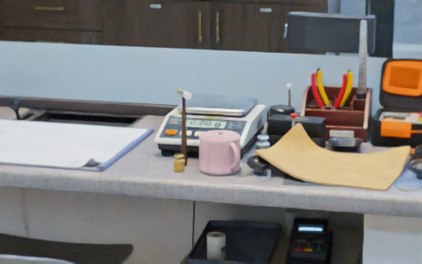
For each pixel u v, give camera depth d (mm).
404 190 2289
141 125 2804
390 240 2324
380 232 2325
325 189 2303
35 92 2988
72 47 2935
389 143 2593
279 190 2316
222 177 2385
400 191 2289
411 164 2358
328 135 2654
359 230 2860
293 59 2806
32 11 7174
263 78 2835
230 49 6927
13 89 3001
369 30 2837
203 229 2959
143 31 7032
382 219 2318
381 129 2584
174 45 7005
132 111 2908
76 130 2732
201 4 6907
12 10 7205
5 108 2978
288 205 2316
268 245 2709
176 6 6946
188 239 2975
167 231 2984
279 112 2693
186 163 2463
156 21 6997
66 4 7110
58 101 2950
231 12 6874
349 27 2848
